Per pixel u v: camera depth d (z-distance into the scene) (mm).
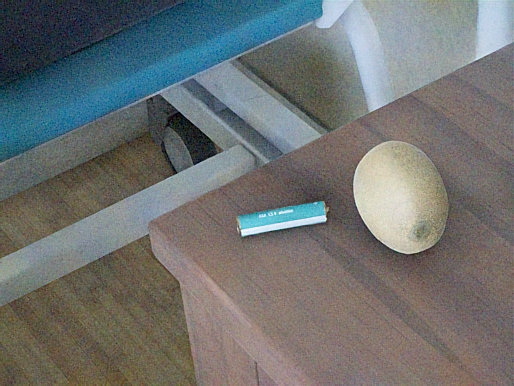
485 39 923
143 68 918
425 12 1216
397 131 695
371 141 691
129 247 1495
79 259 1274
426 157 609
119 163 1611
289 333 596
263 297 615
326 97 1451
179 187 1306
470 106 703
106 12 919
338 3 950
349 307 604
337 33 1370
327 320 600
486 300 597
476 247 623
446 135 688
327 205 658
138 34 950
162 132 1529
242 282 624
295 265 629
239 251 640
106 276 1464
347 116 1429
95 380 1351
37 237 1527
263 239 645
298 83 1494
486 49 928
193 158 1491
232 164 1323
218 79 1345
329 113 1461
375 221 608
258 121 1296
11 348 1399
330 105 1451
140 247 1493
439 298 602
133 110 1620
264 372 636
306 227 648
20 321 1428
